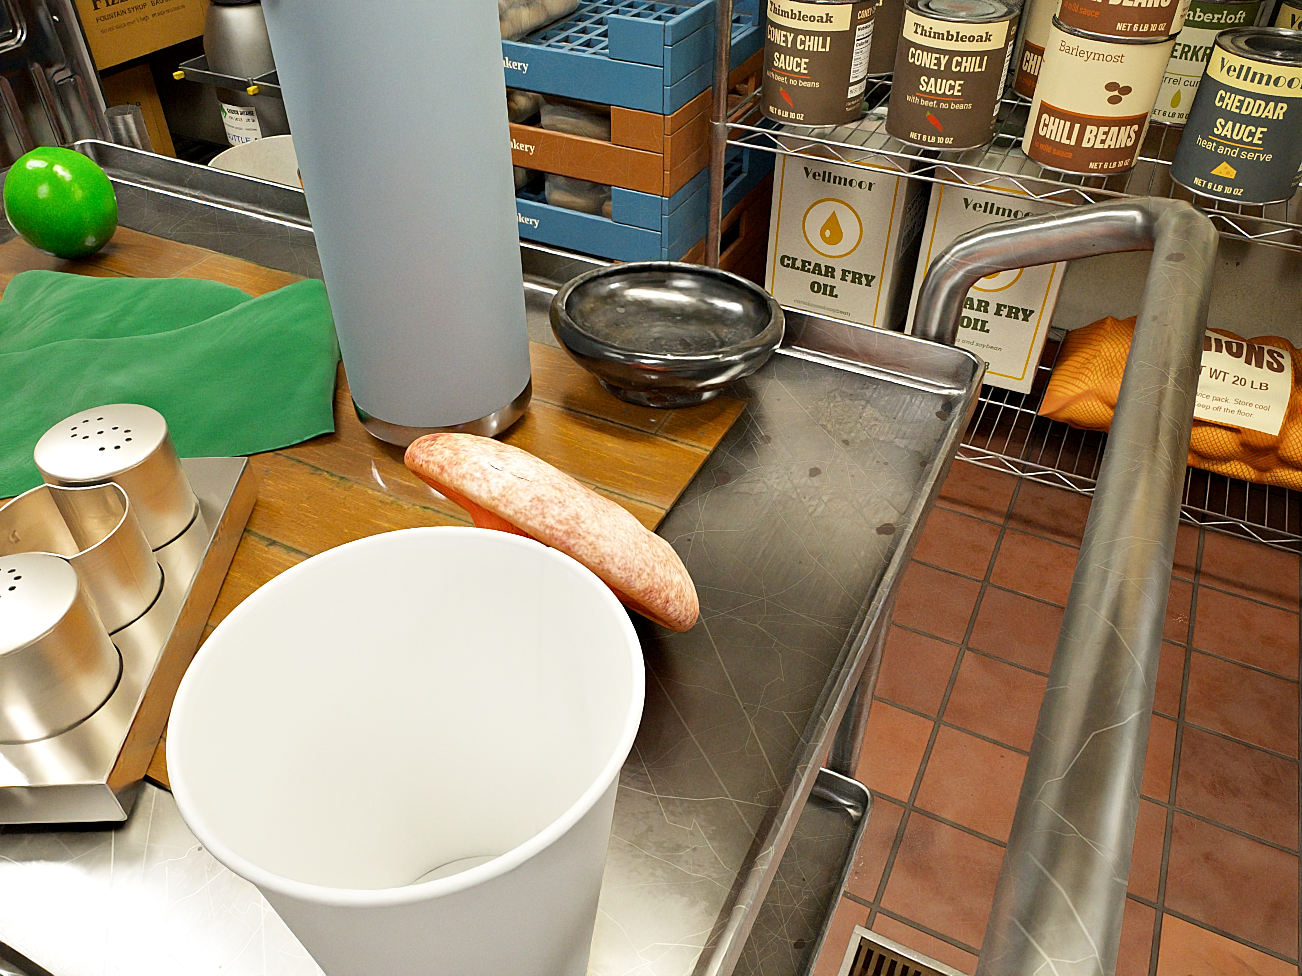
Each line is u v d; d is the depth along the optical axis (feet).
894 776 4.485
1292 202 5.543
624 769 1.050
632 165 5.114
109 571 1.052
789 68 4.845
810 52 4.758
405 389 1.341
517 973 0.674
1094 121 4.389
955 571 5.486
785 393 1.583
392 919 0.560
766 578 1.267
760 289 1.595
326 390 1.508
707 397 1.530
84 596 0.987
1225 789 4.442
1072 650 0.715
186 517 1.213
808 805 2.322
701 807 1.016
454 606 0.785
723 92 4.931
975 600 5.319
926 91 4.626
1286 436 5.015
